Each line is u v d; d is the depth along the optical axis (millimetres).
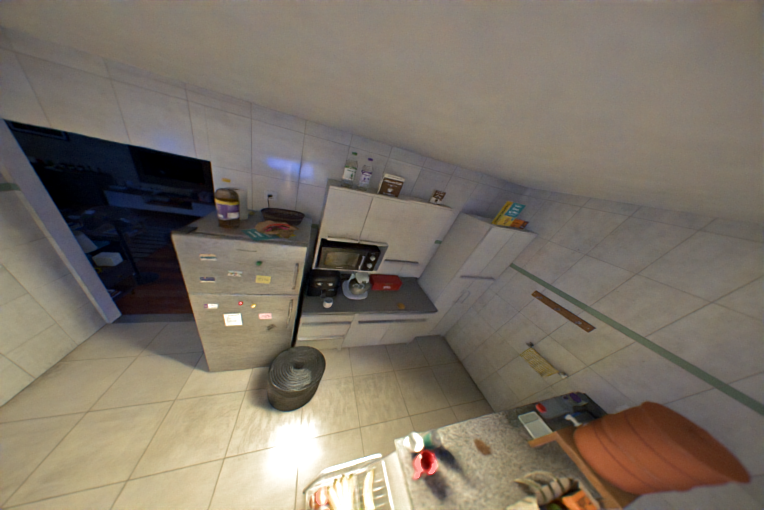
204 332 1371
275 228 1216
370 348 2340
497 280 2180
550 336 1657
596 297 1440
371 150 1475
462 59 309
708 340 1030
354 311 1762
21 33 865
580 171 822
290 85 655
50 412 1298
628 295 1302
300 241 1171
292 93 746
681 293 1124
